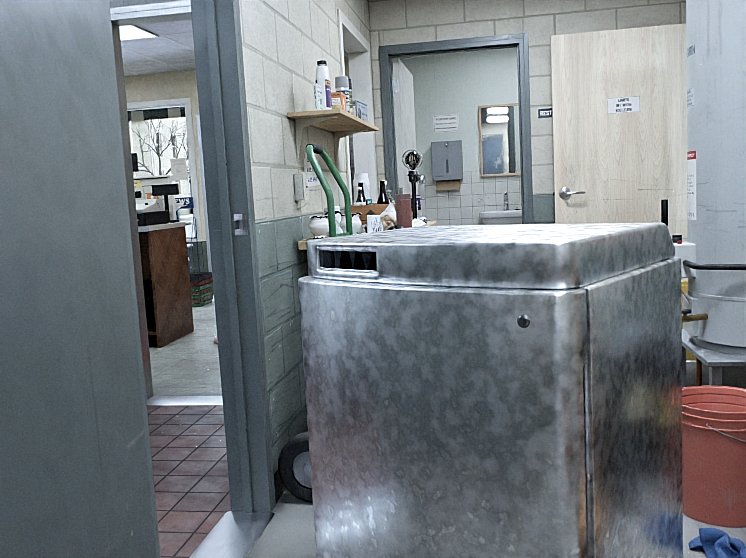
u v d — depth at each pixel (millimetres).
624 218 4795
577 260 1385
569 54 4732
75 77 1284
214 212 2417
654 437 1705
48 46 1186
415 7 5033
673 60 4622
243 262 2422
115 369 1397
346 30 4268
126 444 1433
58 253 1183
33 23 1138
